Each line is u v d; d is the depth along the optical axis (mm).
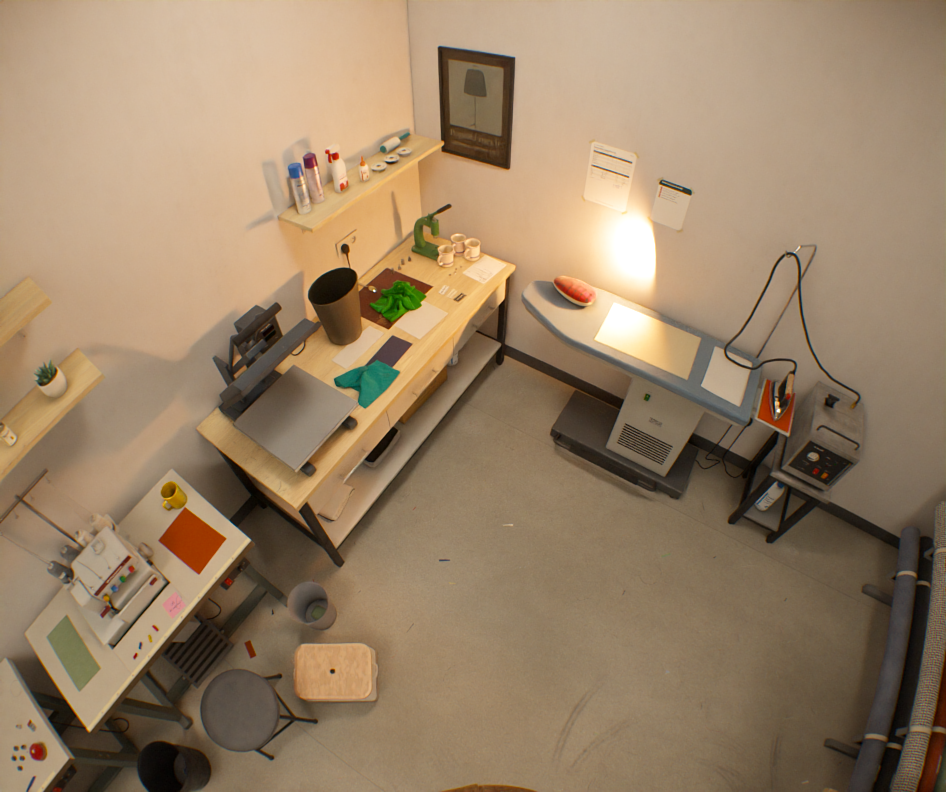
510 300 2975
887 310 1647
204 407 2050
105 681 1373
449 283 2597
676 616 2253
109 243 1356
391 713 2005
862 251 1578
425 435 2703
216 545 1742
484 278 2619
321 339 2356
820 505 2551
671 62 1560
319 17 1606
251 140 1661
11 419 1205
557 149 2111
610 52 1662
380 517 2636
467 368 2996
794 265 1812
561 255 2529
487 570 2449
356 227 2438
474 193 2560
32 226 1095
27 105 916
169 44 1191
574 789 1769
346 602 2340
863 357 1850
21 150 964
